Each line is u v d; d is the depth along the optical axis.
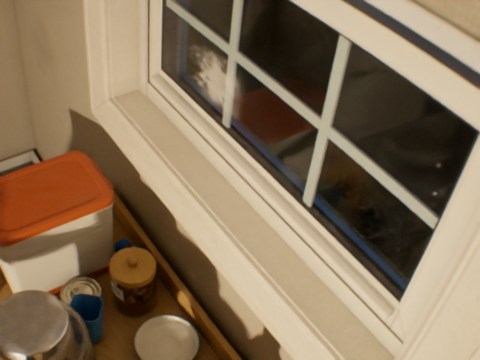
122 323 1.184
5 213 1.072
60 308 0.857
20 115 1.977
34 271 1.127
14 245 1.039
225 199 1.023
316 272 0.916
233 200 1.023
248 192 1.009
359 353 0.818
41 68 1.647
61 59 1.442
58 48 1.434
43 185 1.136
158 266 1.250
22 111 1.972
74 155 1.204
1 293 1.203
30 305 0.855
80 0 1.184
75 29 1.272
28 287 1.148
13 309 0.845
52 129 1.778
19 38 1.769
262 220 0.995
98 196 1.127
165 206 1.176
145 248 1.281
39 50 1.601
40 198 1.109
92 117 1.382
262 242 0.959
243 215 0.999
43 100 1.754
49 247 1.108
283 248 0.953
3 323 0.825
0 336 0.808
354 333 0.843
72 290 1.187
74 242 1.143
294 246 0.945
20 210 1.081
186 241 1.148
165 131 1.146
